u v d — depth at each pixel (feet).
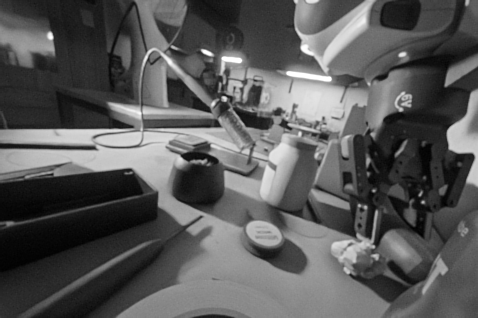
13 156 0.749
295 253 0.577
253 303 0.324
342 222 0.815
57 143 0.884
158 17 2.077
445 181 0.648
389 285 0.541
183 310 0.291
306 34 0.793
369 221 0.603
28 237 0.373
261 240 0.543
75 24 7.036
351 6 0.658
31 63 6.538
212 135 1.824
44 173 0.647
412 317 0.275
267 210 0.775
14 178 0.614
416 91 0.534
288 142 0.743
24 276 0.370
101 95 2.109
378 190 0.584
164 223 0.575
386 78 0.650
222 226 0.621
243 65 6.595
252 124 6.576
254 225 0.602
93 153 0.919
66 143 0.905
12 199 0.477
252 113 4.810
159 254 0.470
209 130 2.050
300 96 5.792
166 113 1.936
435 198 0.616
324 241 0.663
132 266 0.384
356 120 1.783
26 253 0.381
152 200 0.543
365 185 0.577
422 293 0.277
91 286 0.329
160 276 0.419
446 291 0.239
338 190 1.026
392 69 0.581
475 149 1.089
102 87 8.271
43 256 0.403
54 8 6.545
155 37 2.012
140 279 0.404
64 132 1.092
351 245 0.536
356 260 0.491
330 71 1.015
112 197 0.625
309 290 0.467
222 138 1.779
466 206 0.954
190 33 11.757
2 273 0.368
